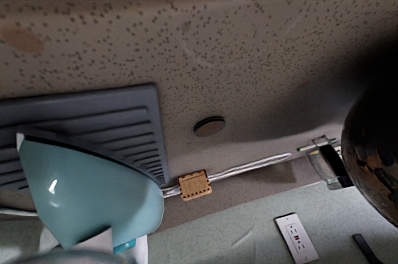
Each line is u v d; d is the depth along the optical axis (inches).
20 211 10.23
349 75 7.34
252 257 20.67
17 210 10.07
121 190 6.70
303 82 6.76
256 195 22.66
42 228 14.07
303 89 7.25
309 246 21.22
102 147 6.12
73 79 3.88
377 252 21.61
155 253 20.44
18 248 12.10
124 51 3.61
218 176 20.10
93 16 3.03
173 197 22.15
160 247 20.67
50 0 3.04
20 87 3.77
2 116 4.06
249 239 21.34
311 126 12.45
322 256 21.11
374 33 5.50
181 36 3.66
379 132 5.90
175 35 3.60
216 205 21.97
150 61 3.96
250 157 16.18
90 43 3.33
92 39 3.28
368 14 4.77
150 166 9.75
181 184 14.77
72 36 3.16
